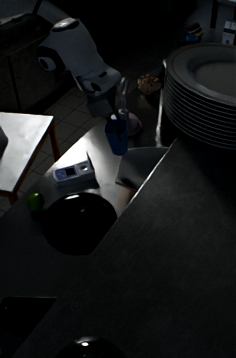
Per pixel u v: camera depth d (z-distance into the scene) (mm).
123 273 401
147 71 3374
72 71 765
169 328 347
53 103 2971
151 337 341
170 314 360
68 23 692
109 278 396
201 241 430
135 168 1016
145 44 3901
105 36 3273
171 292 380
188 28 1803
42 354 328
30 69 2485
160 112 1162
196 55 607
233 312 355
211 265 403
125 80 1106
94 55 739
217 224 448
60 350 303
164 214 464
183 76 539
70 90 3126
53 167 1081
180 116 567
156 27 4355
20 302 692
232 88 536
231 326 343
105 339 312
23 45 2331
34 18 2269
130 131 1190
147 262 411
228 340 331
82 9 2754
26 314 672
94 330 349
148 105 1327
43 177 1050
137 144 1154
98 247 429
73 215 923
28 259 838
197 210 467
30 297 702
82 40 701
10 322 662
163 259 413
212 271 397
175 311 362
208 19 4694
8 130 1345
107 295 380
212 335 337
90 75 754
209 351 324
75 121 2759
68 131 2664
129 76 3298
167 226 449
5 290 773
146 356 325
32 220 929
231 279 387
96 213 926
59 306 370
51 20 825
